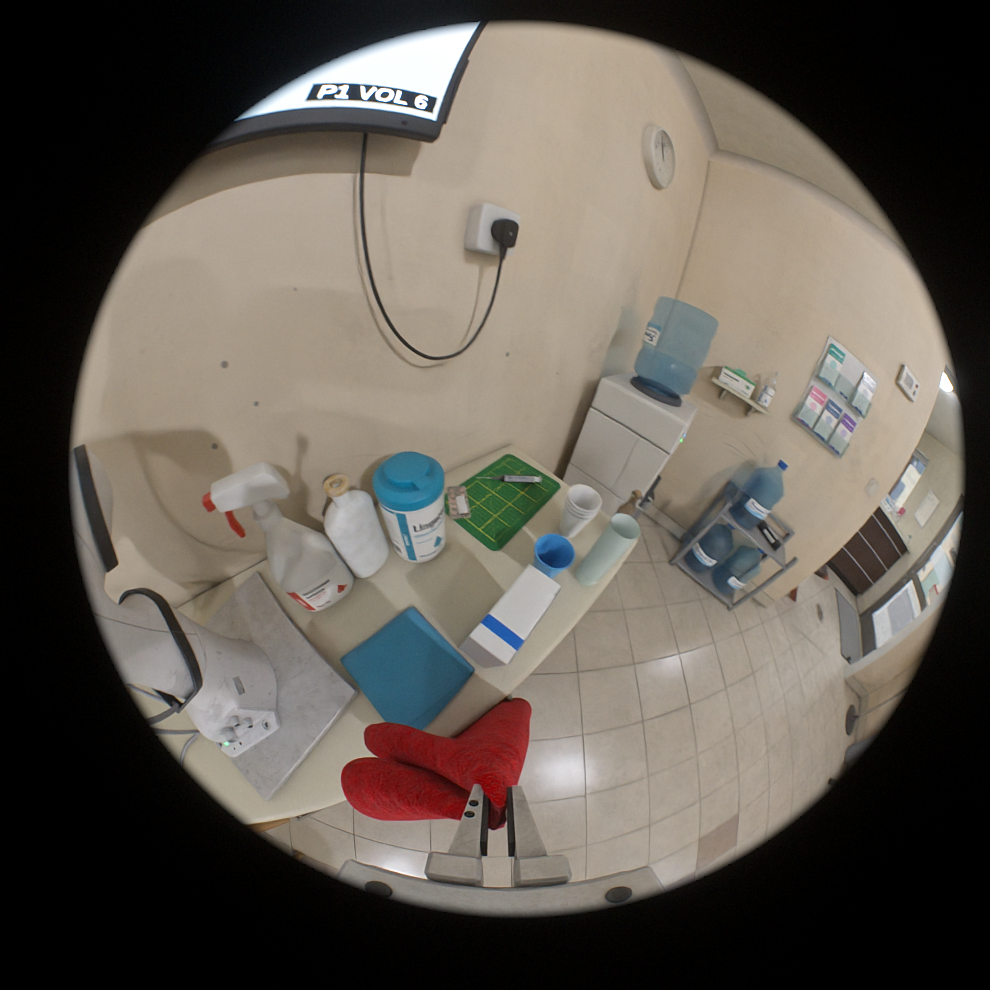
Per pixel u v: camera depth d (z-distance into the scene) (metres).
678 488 1.515
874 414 0.420
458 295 0.370
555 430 0.925
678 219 0.643
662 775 0.470
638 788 0.438
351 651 0.272
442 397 0.482
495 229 0.284
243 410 0.216
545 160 0.256
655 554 1.479
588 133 0.226
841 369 0.530
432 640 0.320
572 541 0.523
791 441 0.885
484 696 0.276
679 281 1.006
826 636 0.851
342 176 0.127
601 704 0.785
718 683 0.809
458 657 0.306
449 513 0.521
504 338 0.503
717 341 1.022
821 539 0.811
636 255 0.626
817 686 0.543
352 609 0.328
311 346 0.253
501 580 0.431
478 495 0.574
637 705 0.774
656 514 1.692
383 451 0.448
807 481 0.852
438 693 0.261
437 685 0.271
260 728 0.108
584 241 0.461
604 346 0.830
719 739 0.548
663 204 0.527
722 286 0.862
